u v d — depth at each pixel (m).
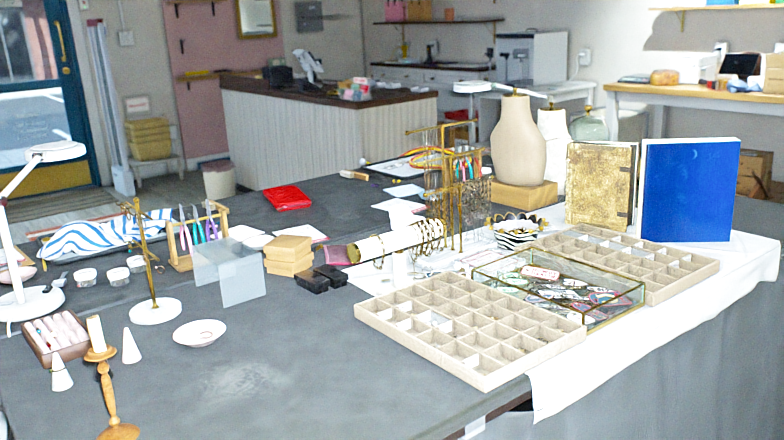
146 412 0.996
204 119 6.517
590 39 5.140
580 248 1.524
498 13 5.823
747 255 1.457
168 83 6.271
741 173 3.984
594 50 5.134
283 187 2.127
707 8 4.139
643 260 1.396
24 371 1.133
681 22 4.516
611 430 1.265
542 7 5.433
